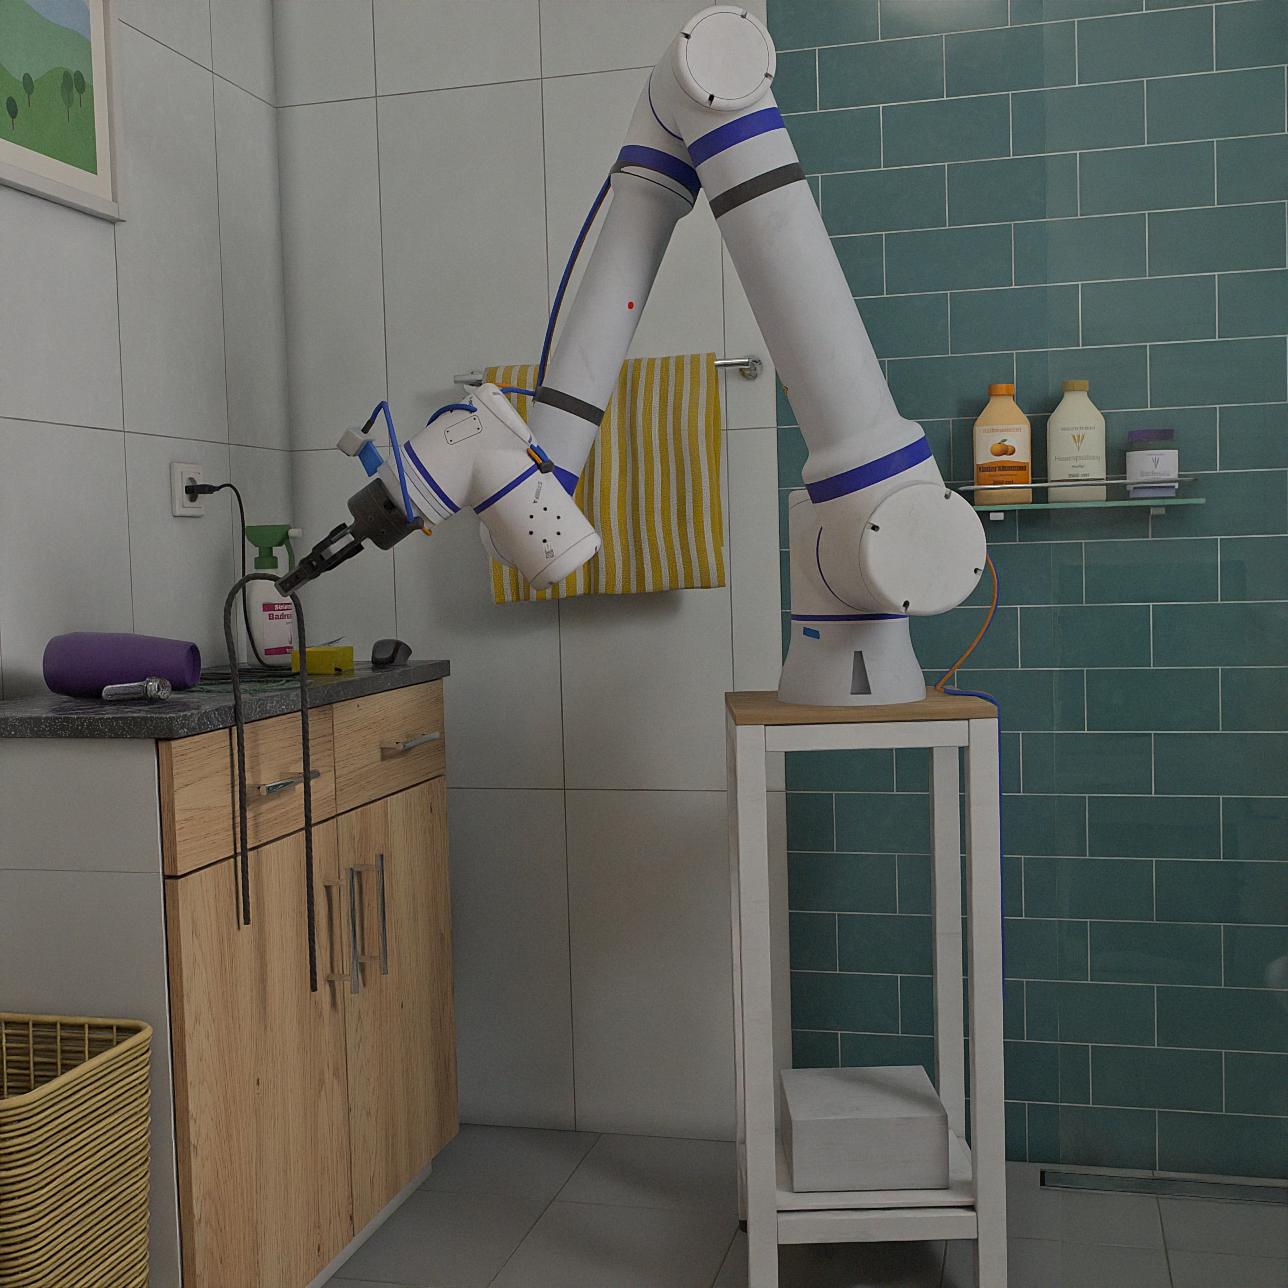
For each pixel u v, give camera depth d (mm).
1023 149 2414
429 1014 2404
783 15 2493
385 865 2253
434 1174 2530
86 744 1734
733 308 2544
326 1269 2164
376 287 2697
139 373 2300
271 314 2697
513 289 2635
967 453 2463
